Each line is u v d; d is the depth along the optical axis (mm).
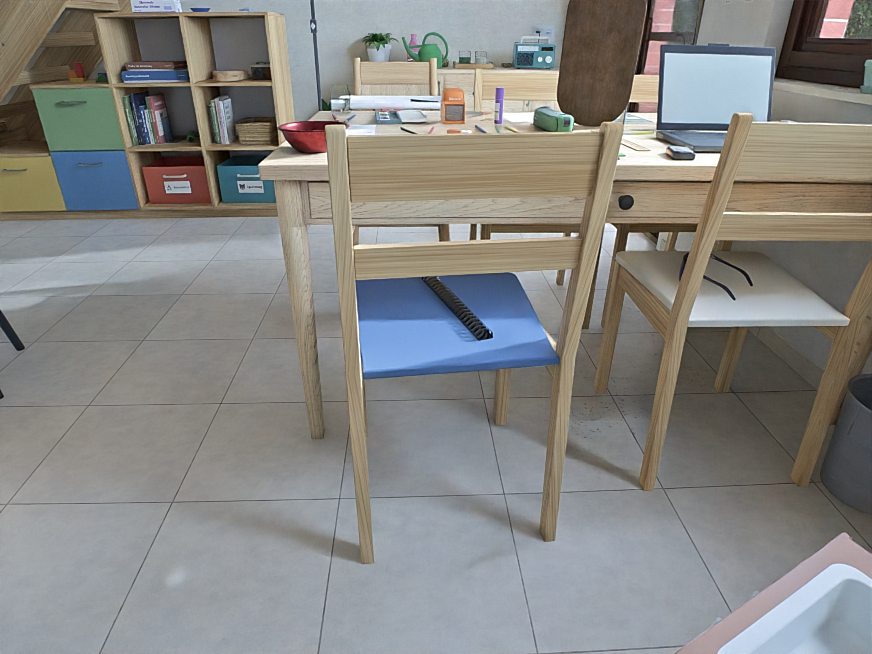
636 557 1178
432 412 1629
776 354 1934
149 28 3169
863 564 568
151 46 3214
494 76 2060
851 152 974
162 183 3240
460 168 799
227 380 1767
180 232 3069
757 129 946
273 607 1067
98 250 2812
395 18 3615
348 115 1818
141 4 2896
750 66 1458
